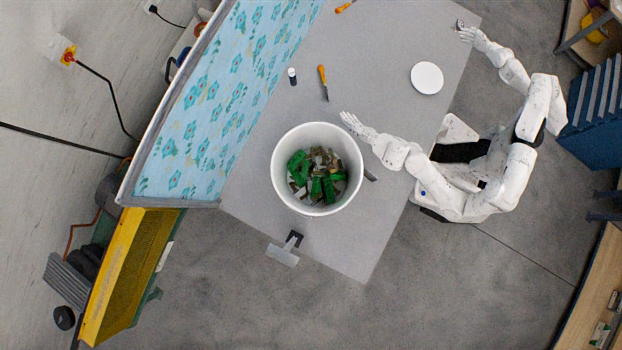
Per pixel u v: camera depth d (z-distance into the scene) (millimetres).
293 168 1488
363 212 1555
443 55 1609
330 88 1597
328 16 1625
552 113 1217
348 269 1537
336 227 1551
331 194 1494
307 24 1550
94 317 1302
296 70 1604
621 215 1909
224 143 1303
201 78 870
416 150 1244
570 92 2374
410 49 1611
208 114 1031
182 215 1953
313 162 1521
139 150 739
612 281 2038
